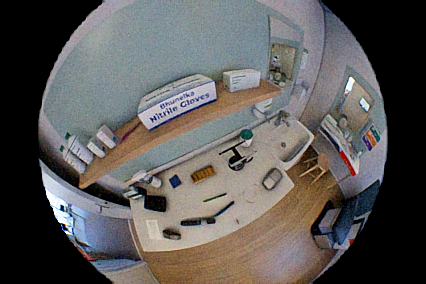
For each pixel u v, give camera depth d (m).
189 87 0.220
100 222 0.680
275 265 0.349
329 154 0.967
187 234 0.368
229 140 0.727
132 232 0.800
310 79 0.721
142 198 0.507
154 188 0.555
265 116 0.580
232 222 0.396
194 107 0.260
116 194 0.597
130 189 0.433
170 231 0.373
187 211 0.458
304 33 0.230
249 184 0.515
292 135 0.838
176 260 0.593
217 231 0.373
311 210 0.729
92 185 0.357
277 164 0.555
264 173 0.538
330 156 0.946
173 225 0.402
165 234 0.316
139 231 0.346
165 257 0.604
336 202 0.530
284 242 0.584
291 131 0.859
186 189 0.543
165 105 0.214
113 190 0.538
